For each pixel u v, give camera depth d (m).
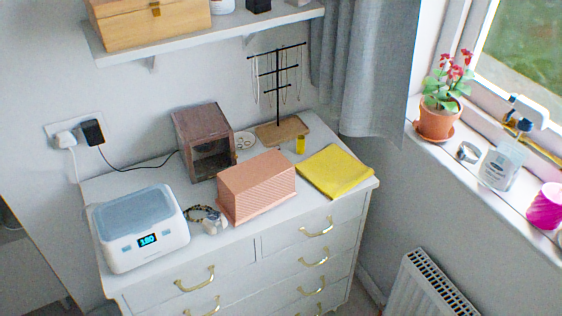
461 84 1.139
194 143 1.145
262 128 1.429
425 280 1.301
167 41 0.923
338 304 1.752
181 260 1.060
